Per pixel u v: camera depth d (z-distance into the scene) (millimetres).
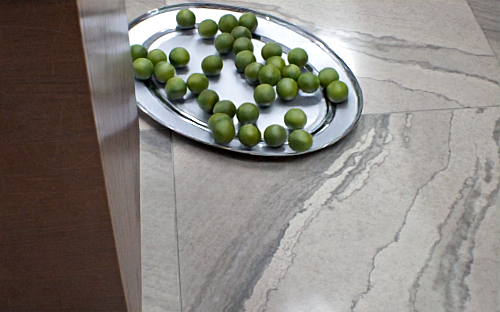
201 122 1469
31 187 762
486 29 1670
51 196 771
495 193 1339
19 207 777
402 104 1502
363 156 1406
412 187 1352
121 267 856
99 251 824
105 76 836
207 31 1626
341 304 1188
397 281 1215
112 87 907
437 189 1348
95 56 753
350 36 1653
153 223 1304
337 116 1471
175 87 1493
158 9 1689
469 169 1380
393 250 1258
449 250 1255
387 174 1375
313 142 1418
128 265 943
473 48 1623
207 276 1228
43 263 829
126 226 959
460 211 1312
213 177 1375
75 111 711
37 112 708
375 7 1727
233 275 1229
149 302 1195
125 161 1015
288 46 1622
